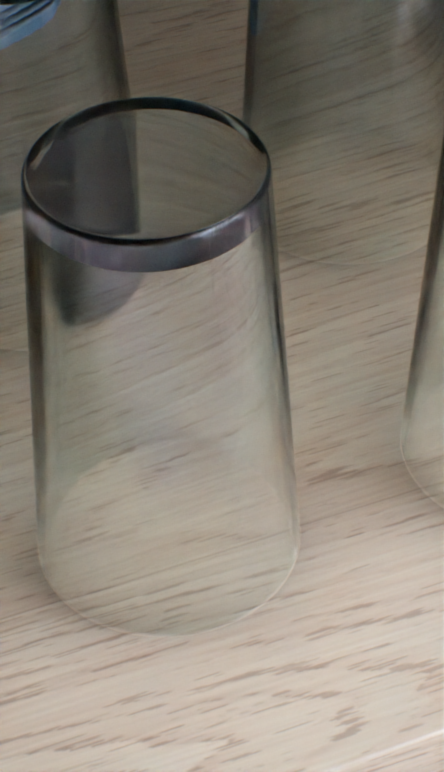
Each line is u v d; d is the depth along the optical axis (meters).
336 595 0.464
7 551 0.477
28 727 0.437
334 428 0.508
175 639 0.455
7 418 0.514
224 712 0.439
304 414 0.512
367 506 0.486
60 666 0.450
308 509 0.486
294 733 0.434
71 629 0.458
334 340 0.534
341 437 0.505
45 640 0.456
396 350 0.531
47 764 0.429
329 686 0.443
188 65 0.641
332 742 0.432
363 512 0.485
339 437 0.505
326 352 0.531
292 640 0.454
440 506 0.486
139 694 0.443
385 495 0.489
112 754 0.430
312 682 0.444
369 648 0.452
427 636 0.454
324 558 0.473
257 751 0.430
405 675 0.445
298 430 0.508
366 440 0.504
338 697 0.441
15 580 0.470
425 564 0.471
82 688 0.445
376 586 0.466
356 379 0.522
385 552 0.474
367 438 0.505
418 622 0.457
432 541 0.477
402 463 0.498
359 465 0.497
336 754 0.429
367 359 0.528
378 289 0.551
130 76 0.636
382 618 0.459
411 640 0.453
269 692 0.443
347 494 0.490
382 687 0.443
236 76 0.635
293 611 0.461
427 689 0.442
